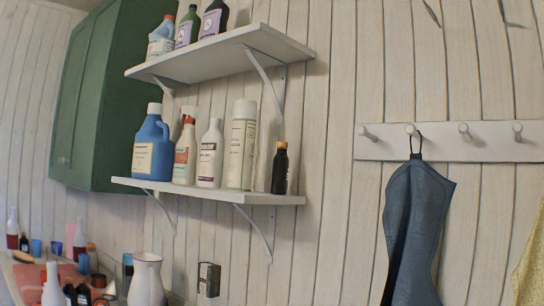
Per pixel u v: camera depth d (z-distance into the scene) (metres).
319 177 0.953
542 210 0.529
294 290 0.958
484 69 0.692
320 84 0.983
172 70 1.193
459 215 0.702
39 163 1.761
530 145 0.595
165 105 1.485
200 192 0.883
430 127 0.751
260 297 1.033
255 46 0.936
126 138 1.365
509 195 0.632
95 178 1.259
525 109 0.623
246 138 0.946
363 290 0.826
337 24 0.966
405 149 0.786
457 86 0.734
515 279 0.510
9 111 1.595
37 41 1.703
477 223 0.676
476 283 0.650
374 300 0.803
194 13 1.207
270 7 1.156
